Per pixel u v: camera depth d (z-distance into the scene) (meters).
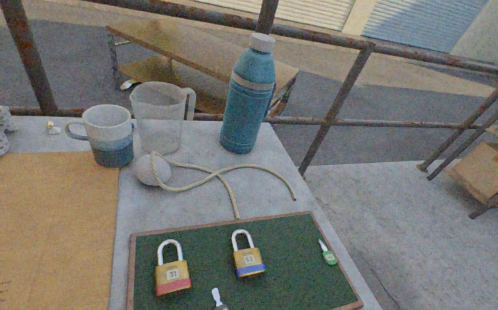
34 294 0.320
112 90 1.762
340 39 0.908
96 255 0.373
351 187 1.535
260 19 0.688
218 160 0.609
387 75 3.957
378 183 1.633
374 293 1.028
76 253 0.369
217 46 1.682
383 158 1.904
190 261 0.390
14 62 1.749
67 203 0.427
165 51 1.411
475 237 1.442
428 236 1.359
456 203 1.662
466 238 1.418
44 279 0.335
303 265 0.429
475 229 1.498
